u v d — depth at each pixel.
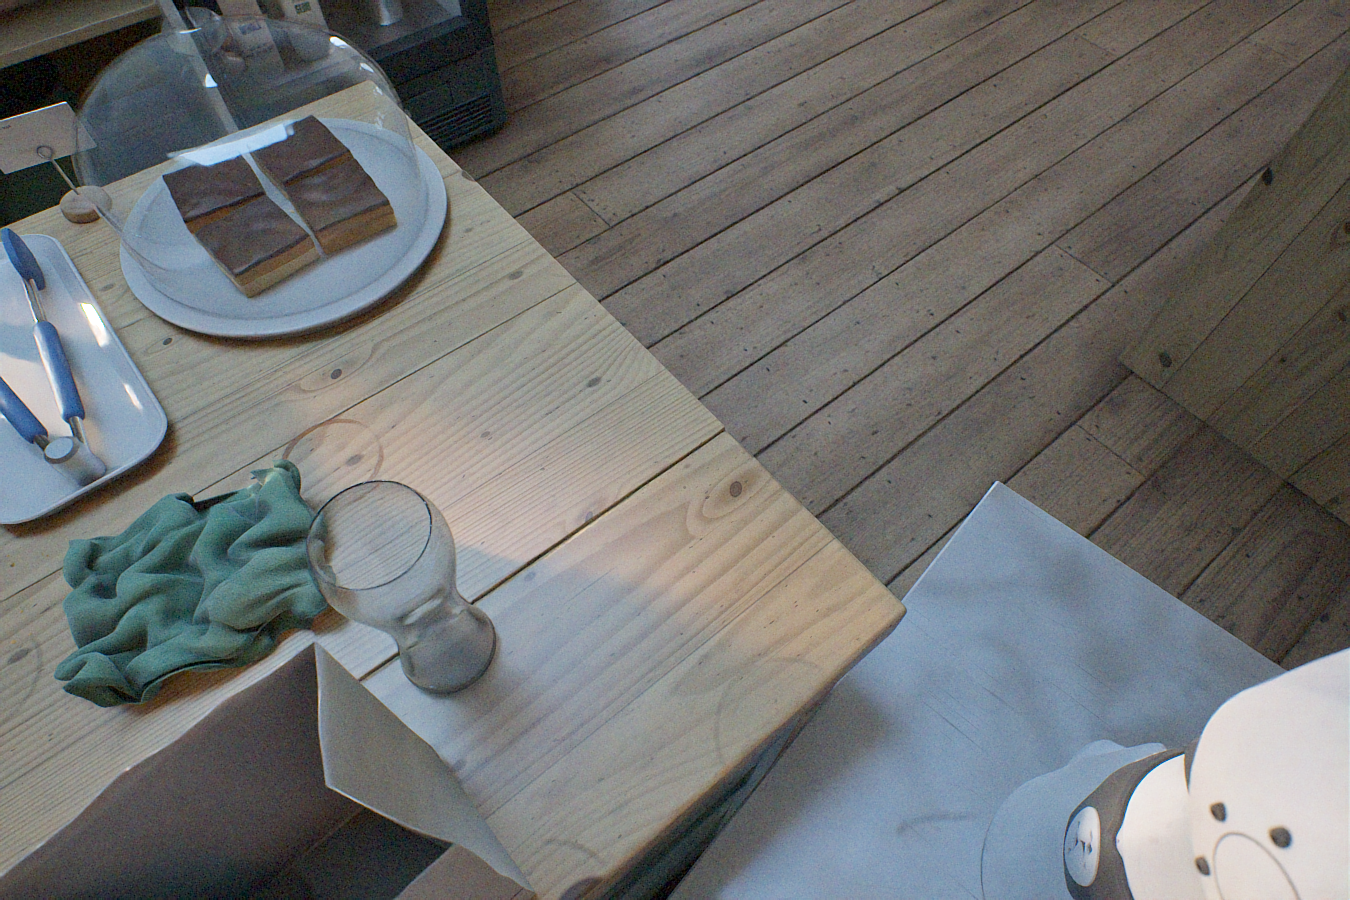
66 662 0.404
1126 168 2.051
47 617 0.438
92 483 0.467
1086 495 1.527
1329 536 1.488
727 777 0.417
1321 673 0.195
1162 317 1.569
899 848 0.489
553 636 0.436
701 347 1.710
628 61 2.282
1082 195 1.992
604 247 1.869
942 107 2.179
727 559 0.463
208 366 0.533
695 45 2.320
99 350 0.531
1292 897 0.174
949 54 2.314
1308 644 1.375
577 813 0.389
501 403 0.520
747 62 2.278
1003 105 2.187
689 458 0.499
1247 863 0.186
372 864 0.375
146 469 0.489
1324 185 1.236
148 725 0.408
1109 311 1.784
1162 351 1.609
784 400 1.638
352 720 0.282
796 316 1.762
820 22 2.395
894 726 0.529
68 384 0.490
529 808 0.390
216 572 0.427
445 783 0.376
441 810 0.360
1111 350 1.723
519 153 2.047
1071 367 1.696
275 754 0.298
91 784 0.393
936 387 1.662
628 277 1.818
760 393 1.646
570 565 0.459
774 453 1.568
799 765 0.515
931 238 1.901
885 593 0.453
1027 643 0.560
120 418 0.502
